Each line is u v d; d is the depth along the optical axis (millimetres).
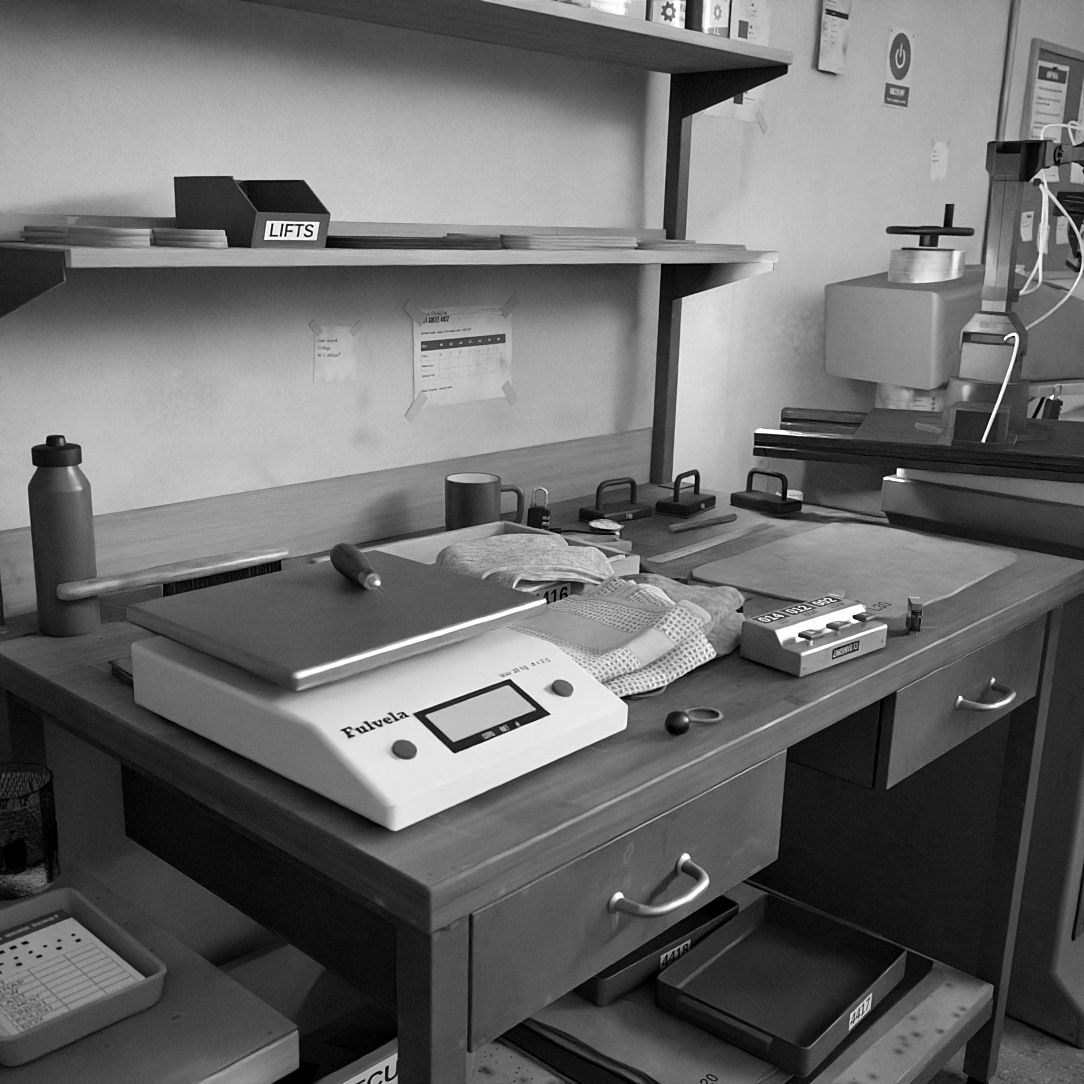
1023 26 3095
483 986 986
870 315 2387
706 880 1134
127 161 1459
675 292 2151
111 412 1506
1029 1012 2149
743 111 2315
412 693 1041
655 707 1205
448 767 974
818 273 2621
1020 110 3176
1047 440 1929
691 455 2413
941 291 2257
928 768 2200
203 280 1562
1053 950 2100
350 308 1740
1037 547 1933
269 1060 923
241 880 1185
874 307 2374
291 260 1323
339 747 956
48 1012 922
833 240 2639
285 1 1477
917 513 2033
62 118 1393
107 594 1508
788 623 1323
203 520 1587
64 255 1151
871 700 1324
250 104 1562
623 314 2178
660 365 2201
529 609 1158
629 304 2185
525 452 2007
